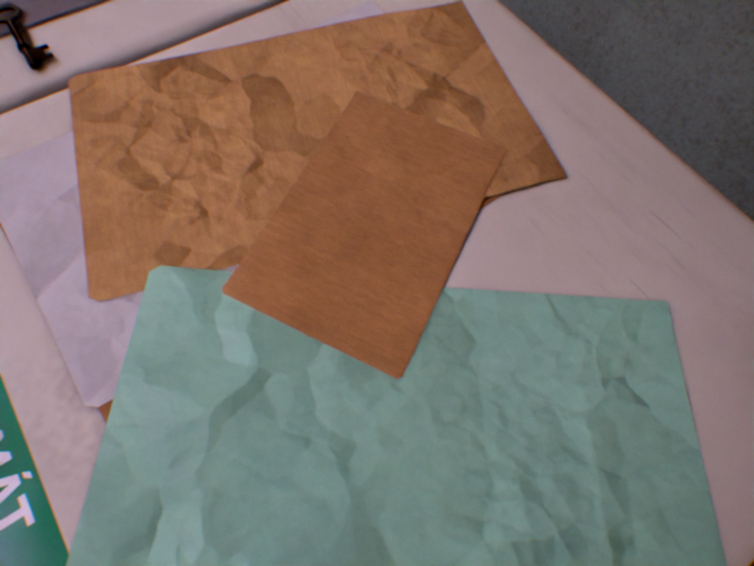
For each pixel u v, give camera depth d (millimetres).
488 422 277
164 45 405
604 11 456
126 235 316
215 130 356
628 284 319
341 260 314
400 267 315
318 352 290
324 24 412
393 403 279
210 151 348
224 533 248
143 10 412
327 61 390
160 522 249
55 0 408
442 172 346
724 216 345
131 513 250
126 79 376
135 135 351
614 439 276
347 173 343
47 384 278
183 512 251
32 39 392
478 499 260
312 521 252
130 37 397
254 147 351
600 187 352
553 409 281
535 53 408
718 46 391
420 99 377
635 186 354
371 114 367
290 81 379
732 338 306
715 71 403
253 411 274
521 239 331
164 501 253
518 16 545
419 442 271
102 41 394
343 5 425
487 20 424
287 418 273
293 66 386
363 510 255
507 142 362
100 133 351
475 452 270
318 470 262
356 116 365
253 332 292
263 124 360
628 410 283
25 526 247
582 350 297
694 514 261
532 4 521
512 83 393
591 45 486
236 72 382
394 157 350
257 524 250
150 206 326
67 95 369
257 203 331
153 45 401
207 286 301
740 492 268
